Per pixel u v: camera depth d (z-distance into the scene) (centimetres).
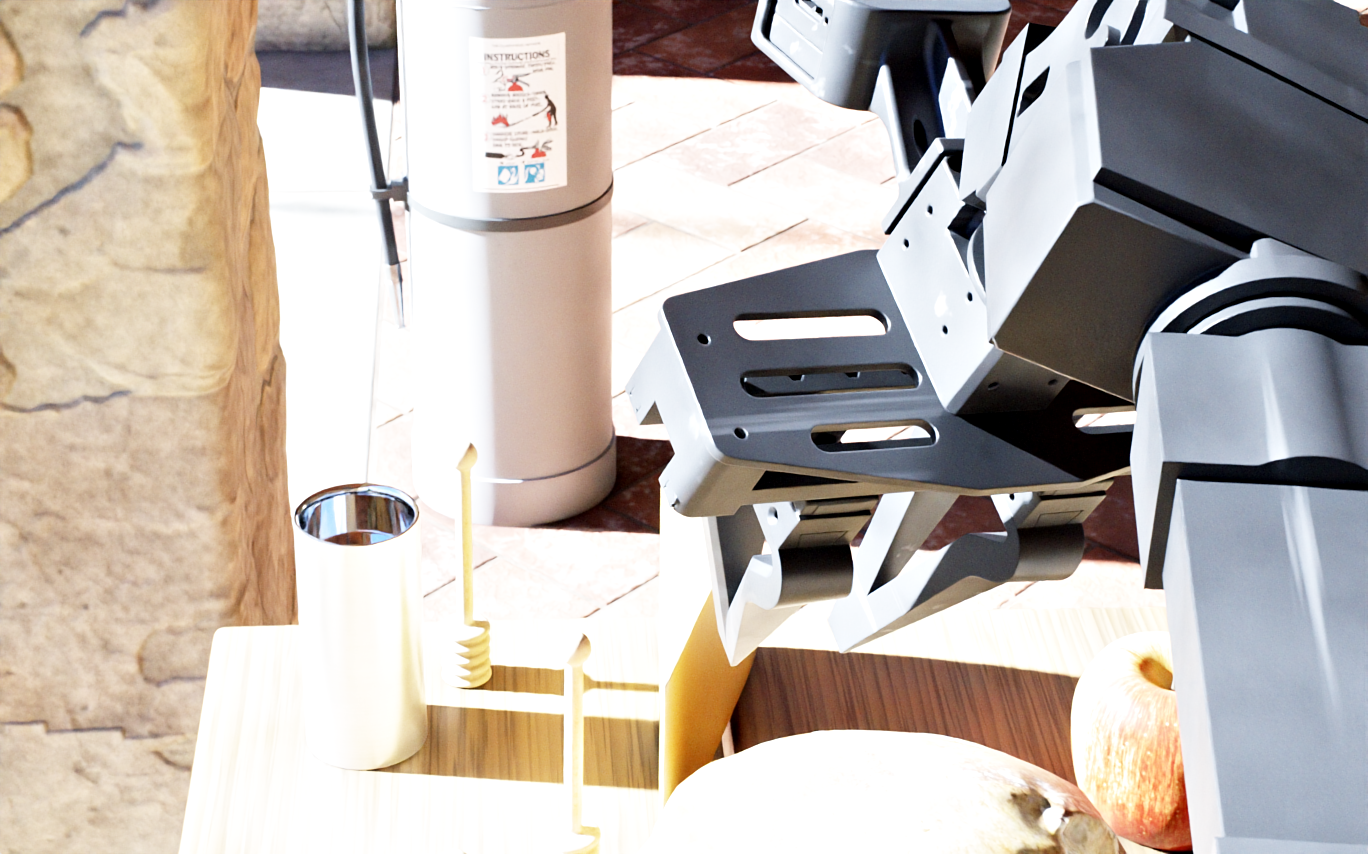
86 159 134.5
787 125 363.4
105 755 150.6
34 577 145.1
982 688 111.4
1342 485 41.1
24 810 151.9
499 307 258.3
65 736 149.9
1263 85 48.2
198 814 103.3
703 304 58.2
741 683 110.5
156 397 140.2
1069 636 115.0
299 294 315.7
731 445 56.1
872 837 86.7
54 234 135.3
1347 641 38.4
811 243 330.1
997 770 90.5
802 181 346.7
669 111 367.5
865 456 57.4
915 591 66.4
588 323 263.2
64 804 151.9
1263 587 39.3
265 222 166.0
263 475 163.0
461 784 105.1
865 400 58.3
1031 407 60.0
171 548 144.9
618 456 282.8
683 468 57.1
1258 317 43.4
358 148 353.9
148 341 138.5
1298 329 43.4
